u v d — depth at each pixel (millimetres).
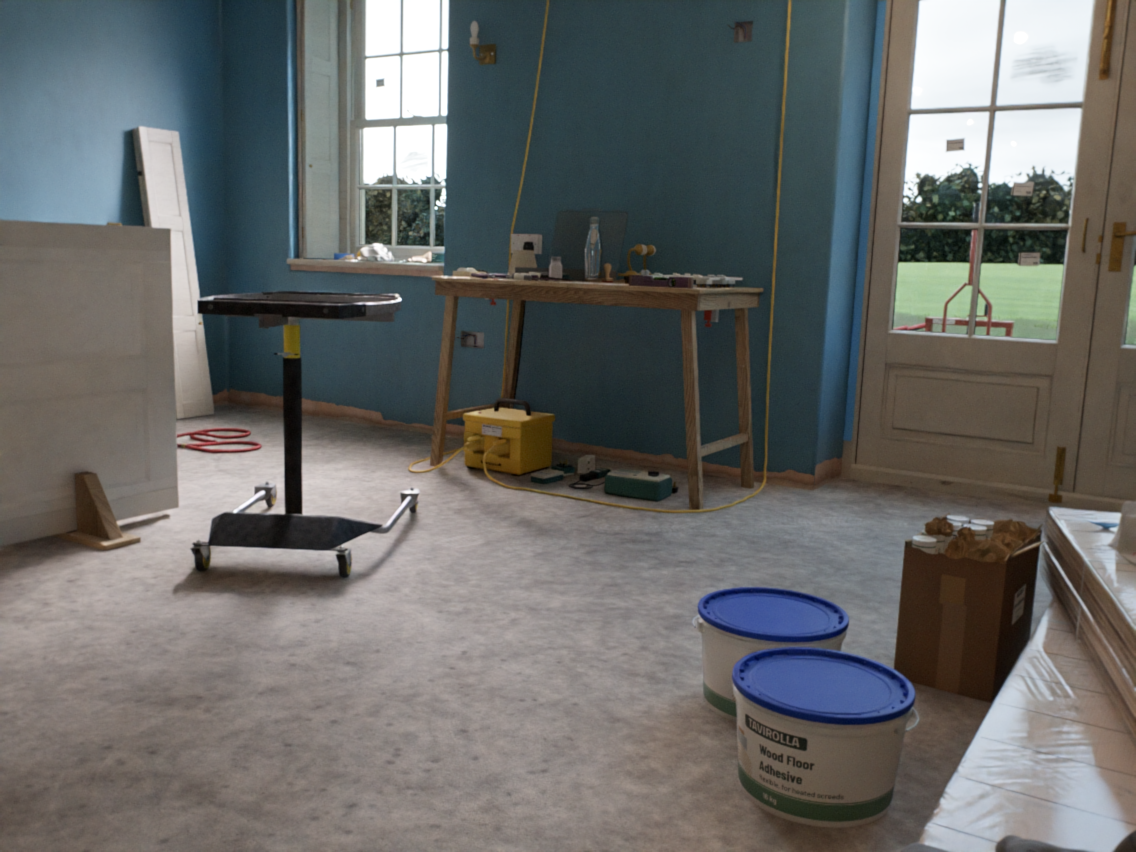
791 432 4261
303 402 5717
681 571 3074
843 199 4141
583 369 4748
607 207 4582
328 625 2538
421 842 1618
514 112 4775
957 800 1393
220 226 5851
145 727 1972
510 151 4812
